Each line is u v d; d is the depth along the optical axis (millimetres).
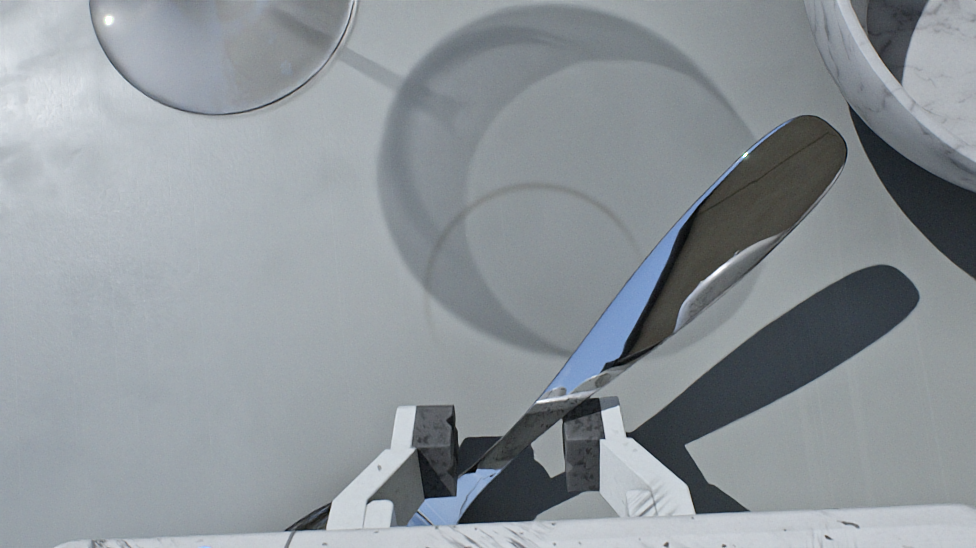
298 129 243
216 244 238
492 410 232
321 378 233
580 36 246
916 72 240
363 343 235
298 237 239
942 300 235
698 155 241
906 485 229
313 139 242
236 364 234
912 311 235
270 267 238
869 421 231
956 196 239
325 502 229
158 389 233
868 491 229
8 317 236
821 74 244
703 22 246
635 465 182
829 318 235
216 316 236
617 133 242
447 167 241
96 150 242
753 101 243
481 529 160
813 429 231
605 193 240
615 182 240
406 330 235
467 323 235
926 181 240
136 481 230
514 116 243
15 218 240
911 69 240
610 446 189
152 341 235
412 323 235
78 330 236
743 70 244
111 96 244
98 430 232
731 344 234
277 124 243
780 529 155
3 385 234
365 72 245
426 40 246
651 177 240
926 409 231
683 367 233
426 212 239
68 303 237
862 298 235
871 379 233
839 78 196
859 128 242
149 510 229
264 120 243
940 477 229
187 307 236
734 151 241
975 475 229
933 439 230
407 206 240
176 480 230
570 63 245
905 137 185
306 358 234
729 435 231
